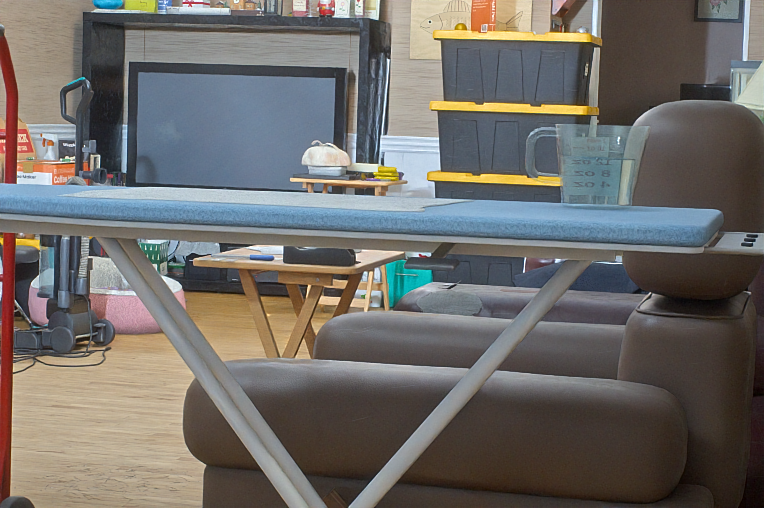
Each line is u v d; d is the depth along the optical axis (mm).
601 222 1921
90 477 4565
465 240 1963
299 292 4067
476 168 8391
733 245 1993
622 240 1914
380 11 9325
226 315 8171
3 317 3481
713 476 2592
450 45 8353
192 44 9597
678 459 2430
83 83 6806
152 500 4326
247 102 9234
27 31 8735
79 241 6838
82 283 6717
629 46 12529
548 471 2436
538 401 2448
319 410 2512
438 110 8370
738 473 2614
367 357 3213
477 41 8319
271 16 8924
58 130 9099
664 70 12481
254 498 2574
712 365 2582
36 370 6327
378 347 3209
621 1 12520
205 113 9296
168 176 9373
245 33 9518
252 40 9511
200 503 4311
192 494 4407
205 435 2561
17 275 7812
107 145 9466
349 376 2533
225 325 7800
